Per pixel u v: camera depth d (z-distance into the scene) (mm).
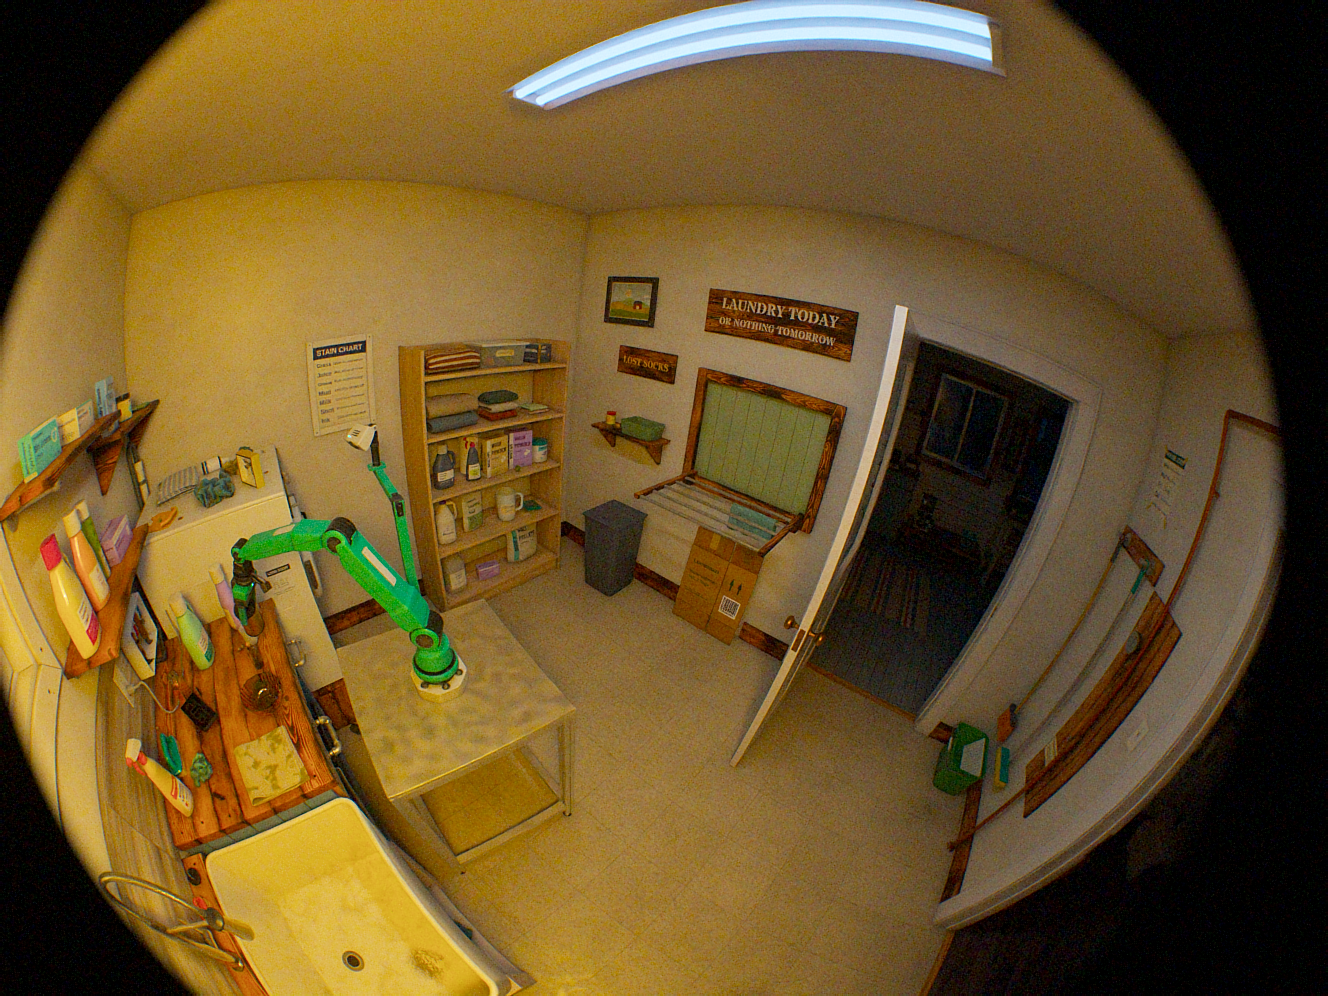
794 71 534
